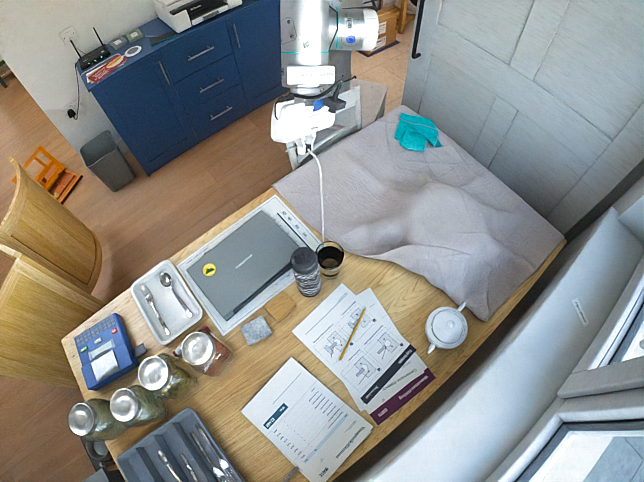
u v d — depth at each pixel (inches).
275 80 93.60
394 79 102.14
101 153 84.29
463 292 38.72
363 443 33.22
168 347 38.84
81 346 37.39
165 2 60.99
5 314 38.81
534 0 32.87
